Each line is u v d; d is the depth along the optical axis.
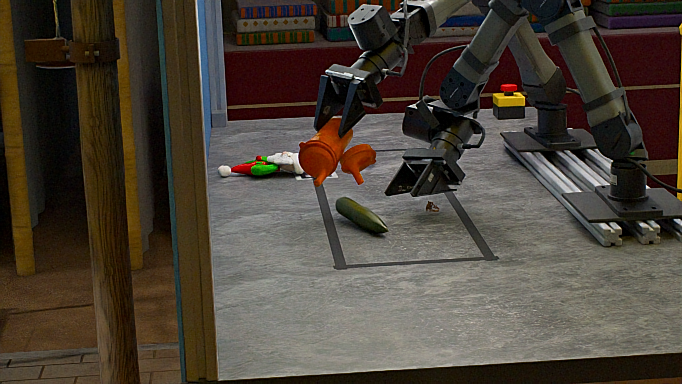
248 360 1.683
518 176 2.622
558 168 2.679
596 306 1.842
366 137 3.052
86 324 4.272
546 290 1.919
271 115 4.912
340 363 1.662
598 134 2.220
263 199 2.507
